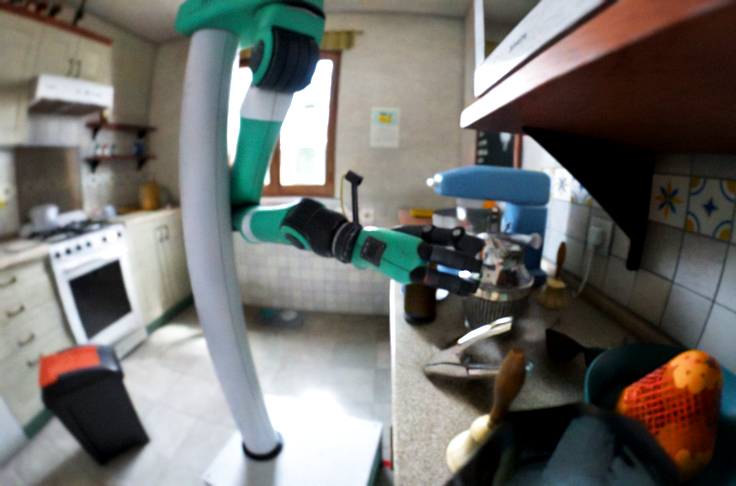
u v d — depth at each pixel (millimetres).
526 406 311
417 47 1904
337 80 1963
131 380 992
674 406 162
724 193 265
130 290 1263
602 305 562
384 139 2023
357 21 1831
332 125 2002
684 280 345
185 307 1963
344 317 2207
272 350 1652
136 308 1300
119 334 1100
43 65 501
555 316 560
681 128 219
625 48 109
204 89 447
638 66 124
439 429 282
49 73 564
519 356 201
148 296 1457
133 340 1225
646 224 449
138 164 1776
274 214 467
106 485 356
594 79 167
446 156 2078
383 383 1468
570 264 731
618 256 536
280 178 2048
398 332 506
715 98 118
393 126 2009
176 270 1817
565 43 161
